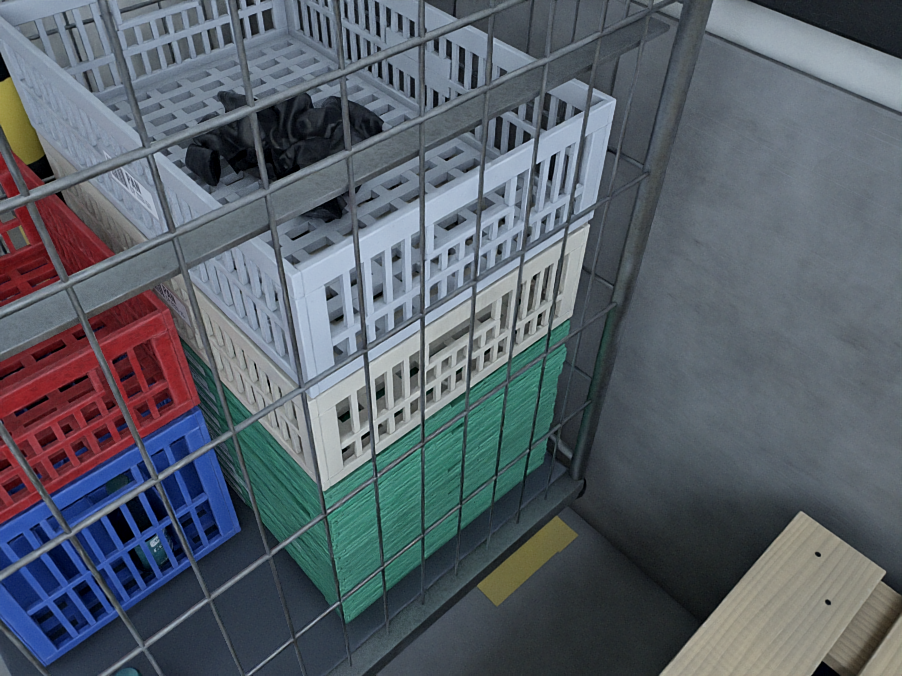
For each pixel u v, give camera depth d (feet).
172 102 3.464
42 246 3.718
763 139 2.556
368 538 3.213
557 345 3.026
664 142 2.632
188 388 3.046
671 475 3.799
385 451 2.905
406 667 4.056
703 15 2.321
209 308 2.696
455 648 4.127
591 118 2.580
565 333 3.420
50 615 3.576
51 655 3.381
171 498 3.783
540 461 4.137
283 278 1.761
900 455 2.761
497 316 2.905
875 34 2.099
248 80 1.411
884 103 2.263
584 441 3.884
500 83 1.896
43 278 3.632
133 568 3.440
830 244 2.561
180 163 3.188
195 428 3.193
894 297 2.486
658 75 2.737
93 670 3.415
